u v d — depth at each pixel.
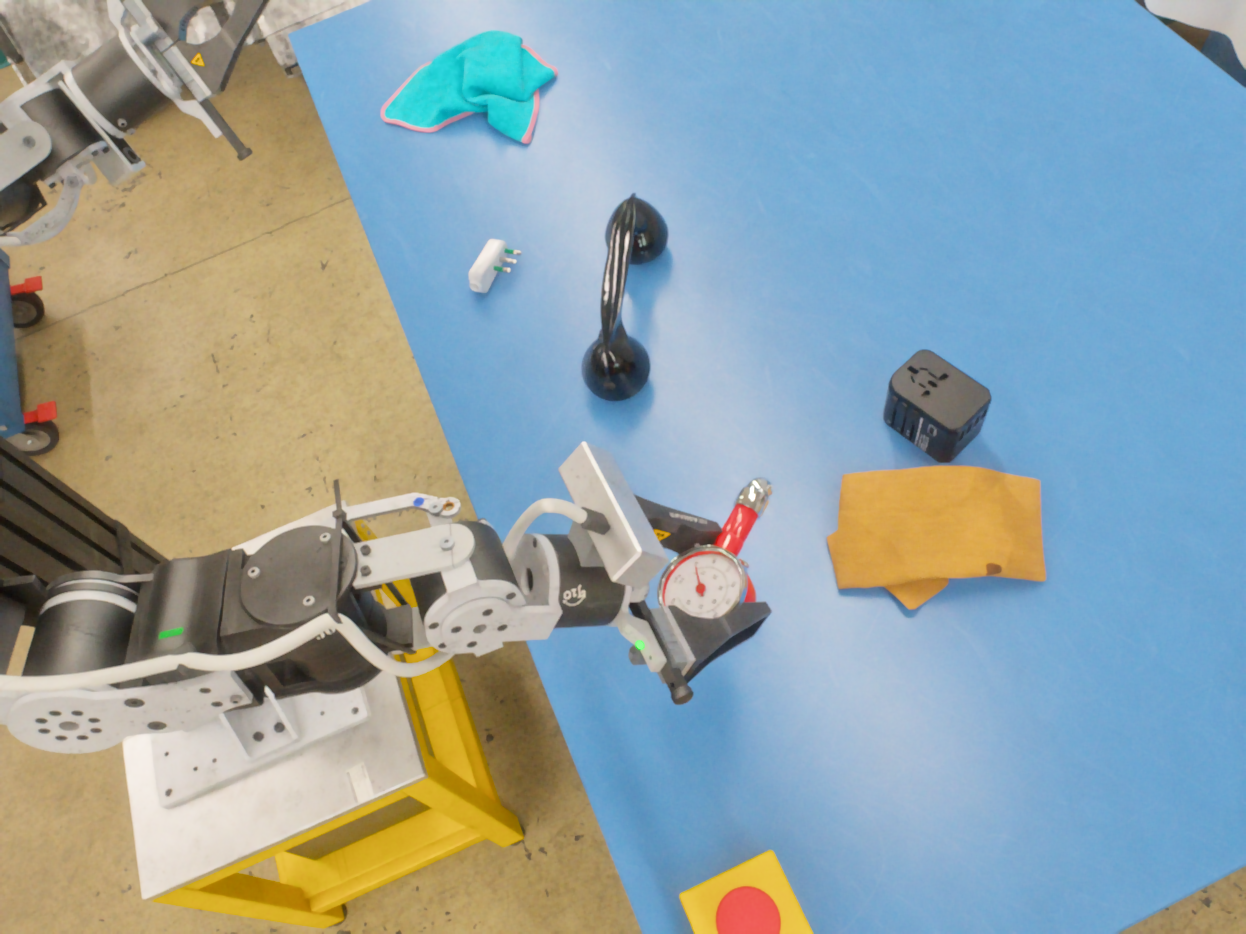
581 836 1.385
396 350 1.889
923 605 0.735
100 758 1.556
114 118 0.692
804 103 1.025
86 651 0.498
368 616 0.520
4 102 0.677
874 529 0.747
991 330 0.848
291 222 2.117
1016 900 0.627
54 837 1.501
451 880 1.381
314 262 2.045
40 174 0.698
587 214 0.991
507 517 0.828
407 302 0.968
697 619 0.567
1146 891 0.618
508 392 0.893
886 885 0.643
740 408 0.847
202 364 1.948
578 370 0.894
